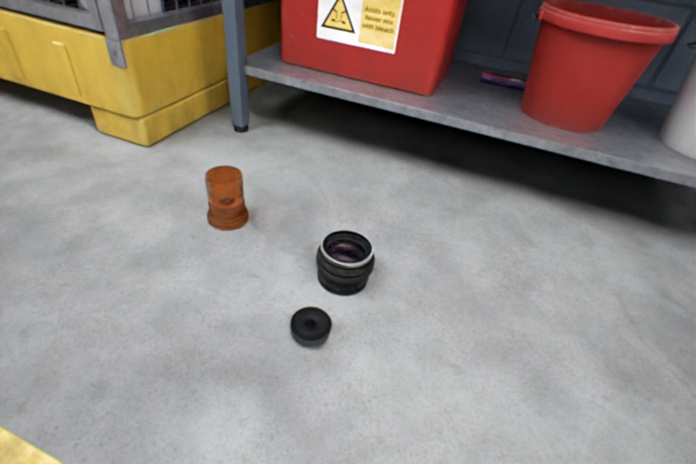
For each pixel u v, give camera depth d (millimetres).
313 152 1166
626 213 1079
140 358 608
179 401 564
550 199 1096
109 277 725
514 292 801
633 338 739
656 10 1131
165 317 671
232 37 1043
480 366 659
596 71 862
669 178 865
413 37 981
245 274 765
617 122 1050
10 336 615
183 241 818
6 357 588
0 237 775
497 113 1013
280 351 642
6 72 1111
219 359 621
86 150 1050
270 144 1177
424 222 954
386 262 831
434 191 1067
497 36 1313
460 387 625
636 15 958
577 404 623
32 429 516
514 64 1340
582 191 1148
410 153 1223
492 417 592
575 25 827
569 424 596
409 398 602
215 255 796
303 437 543
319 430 552
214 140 1162
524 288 813
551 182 1171
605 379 664
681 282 878
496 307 764
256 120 1293
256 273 770
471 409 599
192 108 1201
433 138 1323
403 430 564
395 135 1312
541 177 1189
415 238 903
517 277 836
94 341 623
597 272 875
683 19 1121
